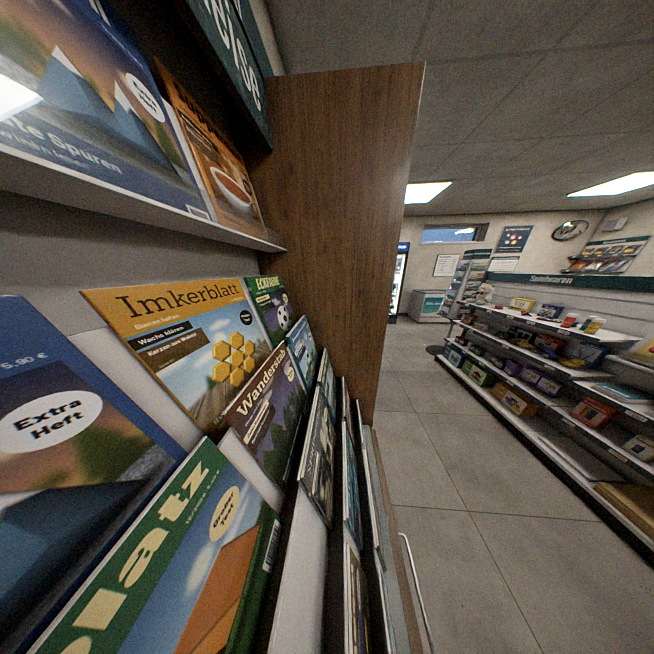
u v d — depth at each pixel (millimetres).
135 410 142
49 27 134
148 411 159
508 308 1397
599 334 849
